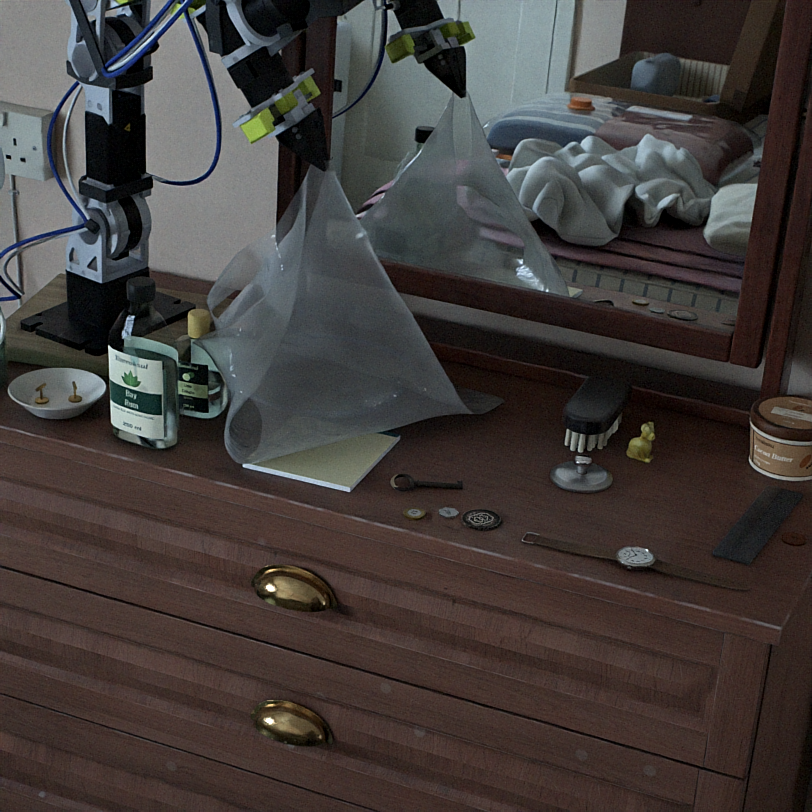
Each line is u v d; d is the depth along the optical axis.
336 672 2.104
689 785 1.979
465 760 2.090
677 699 1.939
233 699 2.188
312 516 2.002
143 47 2.011
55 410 2.111
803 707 2.227
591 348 2.340
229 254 2.493
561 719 2.007
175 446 2.099
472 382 2.276
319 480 2.035
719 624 1.859
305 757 2.182
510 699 2.023
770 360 2.157
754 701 1.898
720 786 1.963
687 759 1.964
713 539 1.975
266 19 1.966
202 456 2.082
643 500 2.041
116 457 2.075
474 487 2.049
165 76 2.409
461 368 2.309
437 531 1.963
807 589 1.922
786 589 1.895
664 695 1.943
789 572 1.924
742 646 1.874
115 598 2.196
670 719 1.952
